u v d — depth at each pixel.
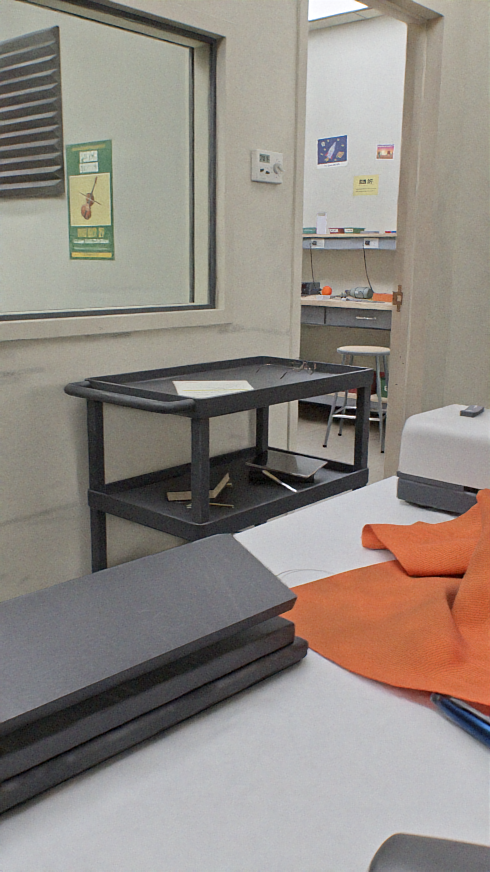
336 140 5.925
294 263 2.781
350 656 0.528
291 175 2.715
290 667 0.516
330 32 5.816
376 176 5.753
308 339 6.382
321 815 0.380
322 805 0.386
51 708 0.392
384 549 0.727
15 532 2.101
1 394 2.006
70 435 2.186
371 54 5.629
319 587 0.637
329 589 0.633
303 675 0.506
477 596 0.574
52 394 2.121
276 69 2.578
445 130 3.432
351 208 5.932
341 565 0.688
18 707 0.381
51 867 0.345
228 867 0.347
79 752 0.401
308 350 6.400
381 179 5.731
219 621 0.472
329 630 0.565
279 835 0.366
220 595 0.492
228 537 0.546
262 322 2.720
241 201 2.550
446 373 3.772
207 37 2.368
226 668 0.472
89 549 2.300
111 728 0.417
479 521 0.713
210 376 2.430
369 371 2.401
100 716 0.410
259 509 2.103
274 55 2.561
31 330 2.028
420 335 3.564
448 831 0.370
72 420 2.184
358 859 0.352
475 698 0.467
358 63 5.707
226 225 2.498
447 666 0.510
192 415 1.895
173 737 0.439
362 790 0.398
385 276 5.834
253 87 2.511
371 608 0.601
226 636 0.476
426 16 3.271
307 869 0.346
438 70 3.317
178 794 0.393
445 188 3.509
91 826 0.370
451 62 3.383
